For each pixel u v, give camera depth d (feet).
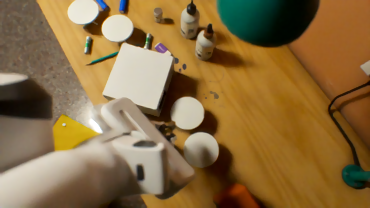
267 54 2.326
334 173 2.041
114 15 2.206
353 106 2.025
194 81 2.224
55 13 2.368
